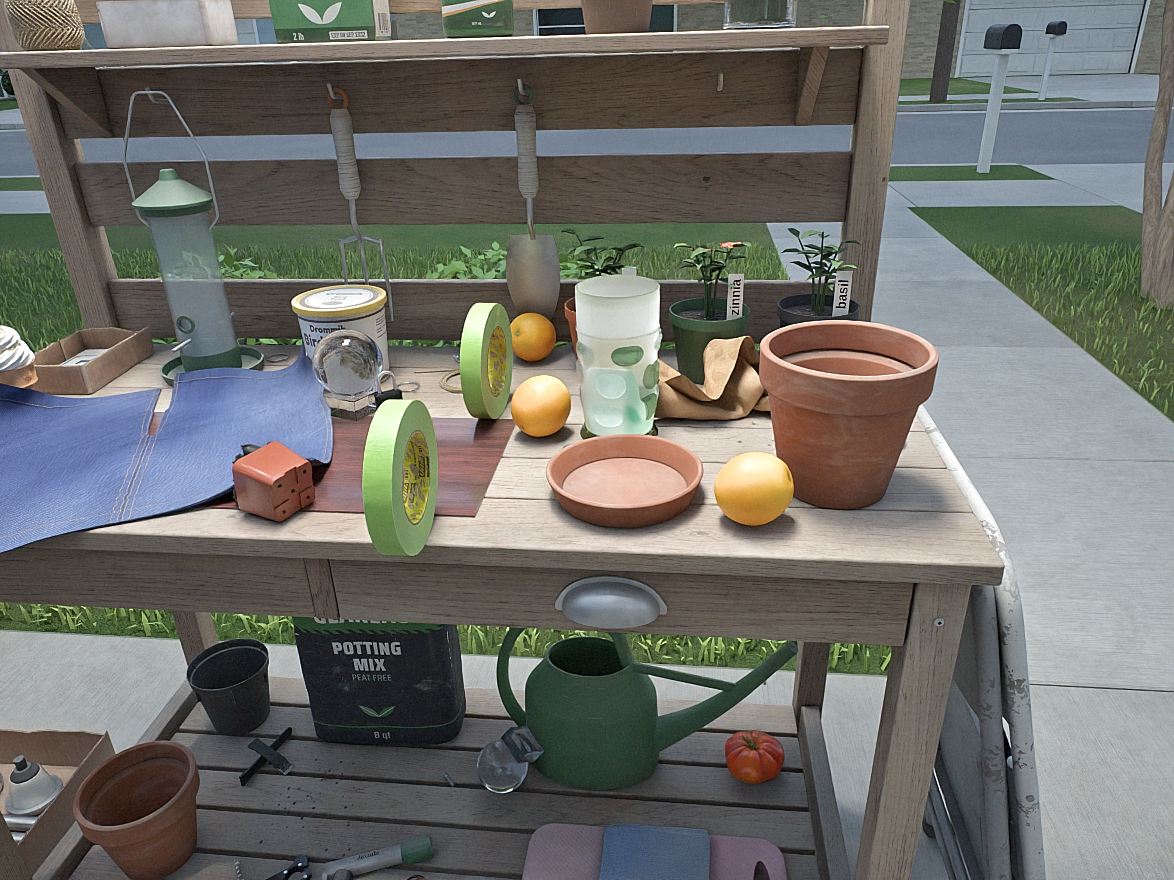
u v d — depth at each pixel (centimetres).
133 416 99.5
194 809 120.0
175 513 79.6
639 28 93.2
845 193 107.4
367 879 117.4
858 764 163.5
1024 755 83.6
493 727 142.6
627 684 125.2
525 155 105.4
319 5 95.9
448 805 128.4
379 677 132.5
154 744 122.6
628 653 125.4
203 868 119.7
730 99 104.0
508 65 105.1
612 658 135.4
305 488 79.0
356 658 131.1
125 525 77.9
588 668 138.0
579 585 76.5
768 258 512.2
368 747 139.4
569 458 83.4
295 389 105.5
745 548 71.6
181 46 98.3
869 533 73.2
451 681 135.2
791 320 102.2
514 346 110.9
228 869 119.4
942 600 72.8
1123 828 149.0
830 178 106.8
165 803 124.9
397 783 133.8
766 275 469.3
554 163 109.7
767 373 74.2
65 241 120.3
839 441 72.4
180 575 81.7
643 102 105.3
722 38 88.7
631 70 103.8
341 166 108.6
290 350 121.1
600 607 74.8
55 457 90.1
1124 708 174.9
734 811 126.0
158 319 125.8
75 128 114.5
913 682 77.0
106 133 113.3
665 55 102.7
